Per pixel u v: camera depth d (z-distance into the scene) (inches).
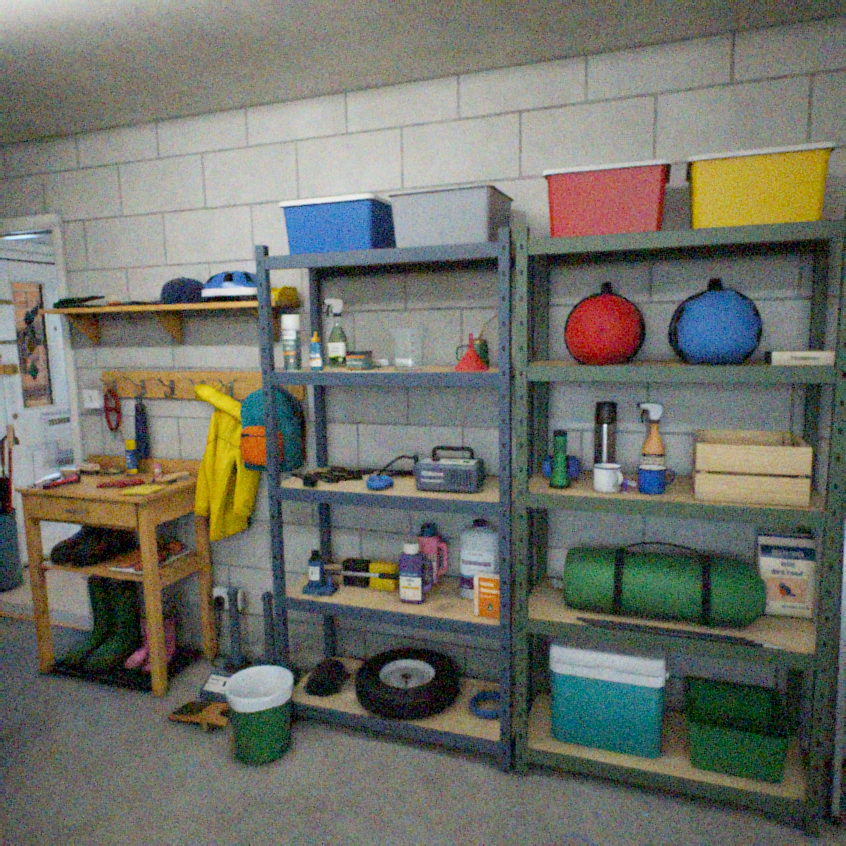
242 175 107.90
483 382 82.83
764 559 84.27
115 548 119.01
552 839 77.47
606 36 82.38
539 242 78.15
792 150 69.80
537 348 94.29
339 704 99.25
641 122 86.96
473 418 100.37
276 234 107.31
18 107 103.73
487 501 85.51
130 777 89.76
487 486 93.62
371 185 100.71
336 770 90.37
